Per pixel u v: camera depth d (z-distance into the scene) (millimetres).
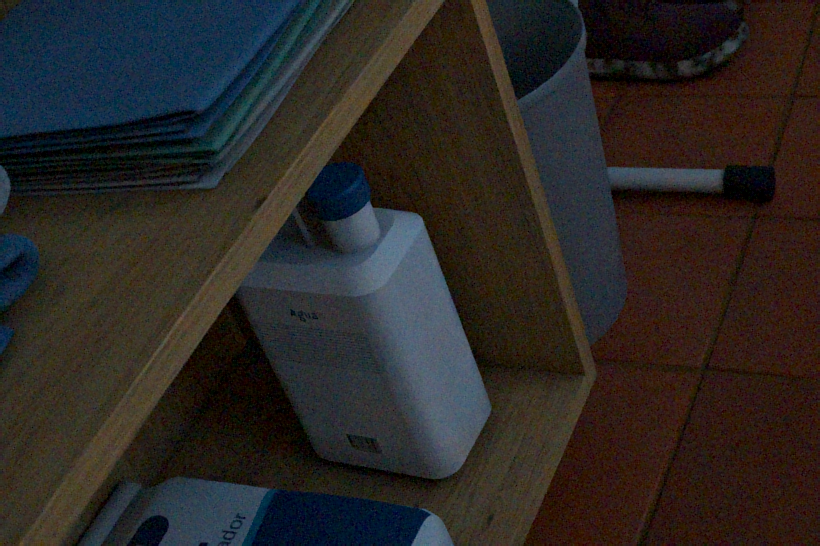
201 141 622
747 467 952
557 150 980
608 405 1049
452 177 891
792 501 912
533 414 958
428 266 862
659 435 1006
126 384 533
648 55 1368
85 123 646
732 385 1020
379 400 886
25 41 768
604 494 979
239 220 602
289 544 822
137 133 628
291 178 624
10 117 689
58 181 680
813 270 1089
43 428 528
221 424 1062
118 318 572
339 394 903
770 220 1158
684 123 1316
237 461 1021
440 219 924
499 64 817
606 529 952
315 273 835
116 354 552
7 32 788
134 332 560
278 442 1023
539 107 949
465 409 923
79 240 636
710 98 1336
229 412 1070
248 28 663
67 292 603
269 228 611
